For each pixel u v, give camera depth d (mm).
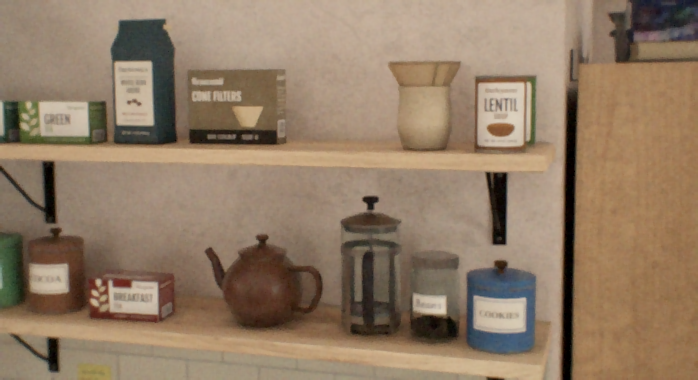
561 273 1550
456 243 1531
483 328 1327
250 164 1366
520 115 1275
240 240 1650
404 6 1515
